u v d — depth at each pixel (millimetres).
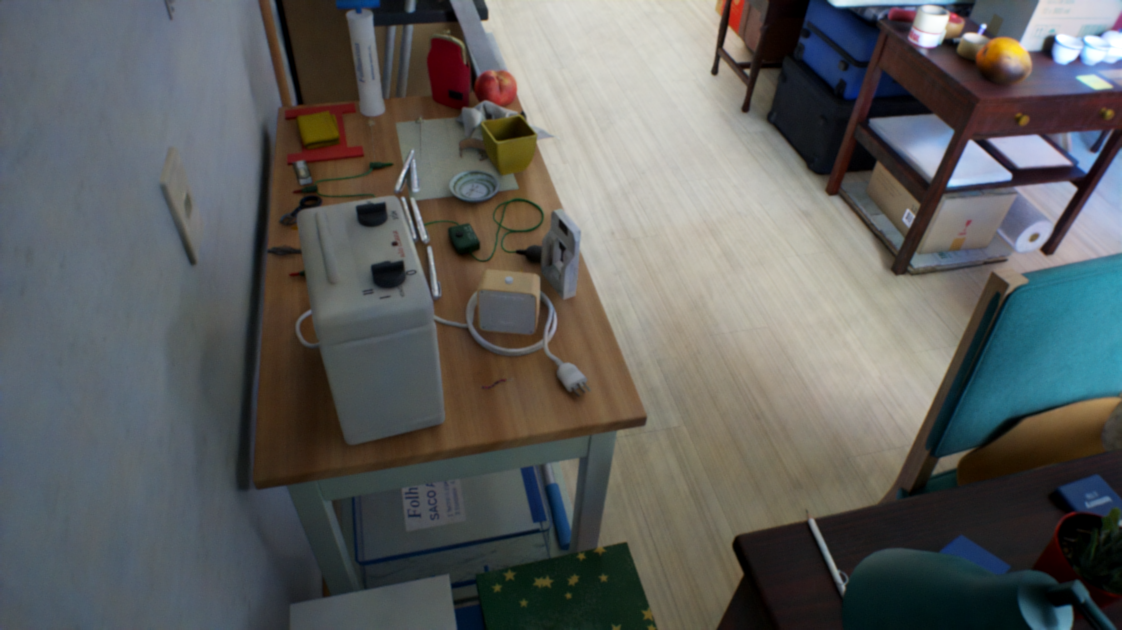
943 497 930
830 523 895
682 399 2004
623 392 1068
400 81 1720
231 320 1054
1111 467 977
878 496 1811
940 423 1153
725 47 3666
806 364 2123
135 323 679
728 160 2896
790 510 1770
